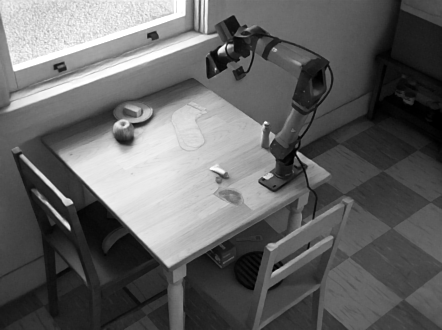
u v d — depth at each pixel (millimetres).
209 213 2015
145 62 2401
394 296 2732
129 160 2209
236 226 1973
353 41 3332
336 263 2867
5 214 2410
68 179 2524
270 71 3007
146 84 2531
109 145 2271
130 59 2411
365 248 2944
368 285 2774
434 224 3082
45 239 2336
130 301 2668
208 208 2033
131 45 2444
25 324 2568
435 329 2609
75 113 2374
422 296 2738
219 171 2152
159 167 2185
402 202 3197
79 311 2622
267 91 3073
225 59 2051
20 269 2597
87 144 2272
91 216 2415
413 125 3551
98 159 2208
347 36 3272
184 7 2525
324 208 3145
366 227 3051
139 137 2314
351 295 2728
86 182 2113
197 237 1932
